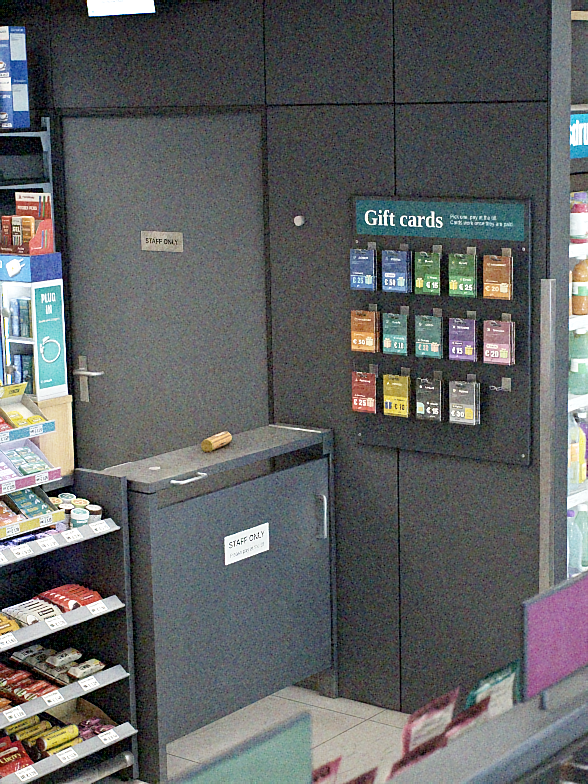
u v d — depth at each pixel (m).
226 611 5.251
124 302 6.133
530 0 4.905
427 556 5.450
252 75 5.581
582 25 6.584
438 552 5.420
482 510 5.290
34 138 6.261
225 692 5.285
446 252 5.201
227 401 5.901
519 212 5.019
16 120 6.084
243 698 5.363
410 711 5.594
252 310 5.765
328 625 5.702
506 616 5.297
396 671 5.604
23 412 4.883
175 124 5.846
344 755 5.272
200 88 5.728
